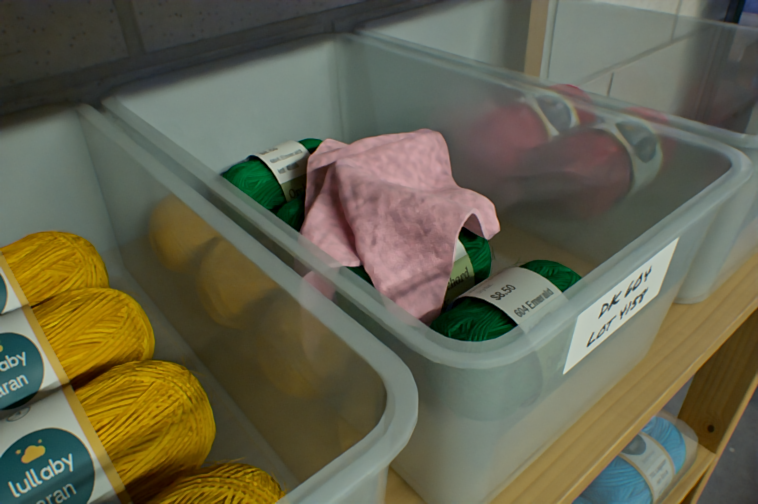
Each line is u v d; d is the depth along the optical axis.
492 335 0.324
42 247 0.410
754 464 1.276
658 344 0.413
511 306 0.334
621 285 0.274
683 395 1.439
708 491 1.230
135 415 0.287
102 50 0.473
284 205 0.458
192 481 0.254
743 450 1.306
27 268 0.400
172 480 0.300
